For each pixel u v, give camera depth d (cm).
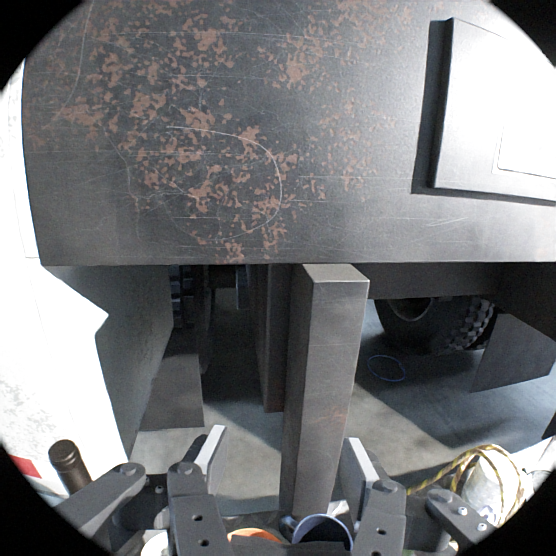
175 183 27.4
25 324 29.2
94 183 26.1
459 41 26.0
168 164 26.8
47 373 31.5
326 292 28.5
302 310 32.3
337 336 30.5
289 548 6.6
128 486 8.0
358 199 31.1
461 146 29.8
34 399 32.4
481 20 26.5
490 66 27.3
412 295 81.5
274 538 38.1
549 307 69.4
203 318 127.4
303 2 23.9
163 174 27.0
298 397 34.8
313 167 29.2
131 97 24.3
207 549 5.7
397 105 28.4
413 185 31.6
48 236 26.8
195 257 30.1
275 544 6.8
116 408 45.8
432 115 29.3
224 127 26.5
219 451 11.6
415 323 176.2
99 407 39.6
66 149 24.6
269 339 40.9
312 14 24.4
